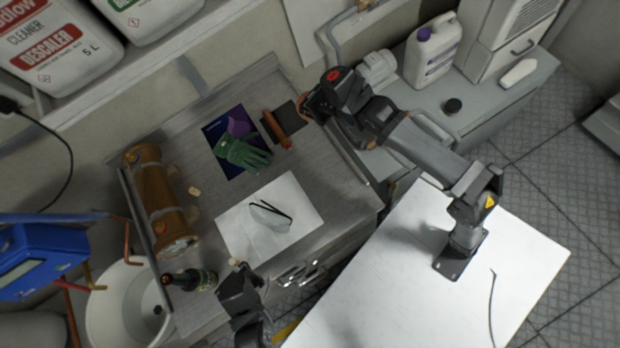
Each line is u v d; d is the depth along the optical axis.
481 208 0.577
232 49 1.017
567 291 1.503
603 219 1.573
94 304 1.137
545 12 1.089
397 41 1.474
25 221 0.623
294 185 1.005
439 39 1.140
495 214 0.933
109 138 1.040
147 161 1.002
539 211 1.644
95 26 0.616
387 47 1.470
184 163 1.120
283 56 1.162
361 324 0.906
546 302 1.505
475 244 0.762
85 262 1.026
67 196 1.148
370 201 0.939
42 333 1.316
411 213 0.983
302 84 1.353
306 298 1.731
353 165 0.965
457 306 0.873
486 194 0.580
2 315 1.252
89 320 1.111
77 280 1.585
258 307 0.648
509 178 1.729
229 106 1.166
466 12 1.117
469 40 1.184
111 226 1.090
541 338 1.462
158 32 0.673
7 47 0.554
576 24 1.673
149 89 0.972
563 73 1.869
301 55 1.184
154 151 1.050
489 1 1.007
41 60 0.598
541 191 1.675
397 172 1.281
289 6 0.982
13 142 0.873
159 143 1.161
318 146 1.036
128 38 0.665
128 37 0.661
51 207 1.149
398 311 0.898
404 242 0.958
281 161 1.044
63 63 0.623
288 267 0.921
